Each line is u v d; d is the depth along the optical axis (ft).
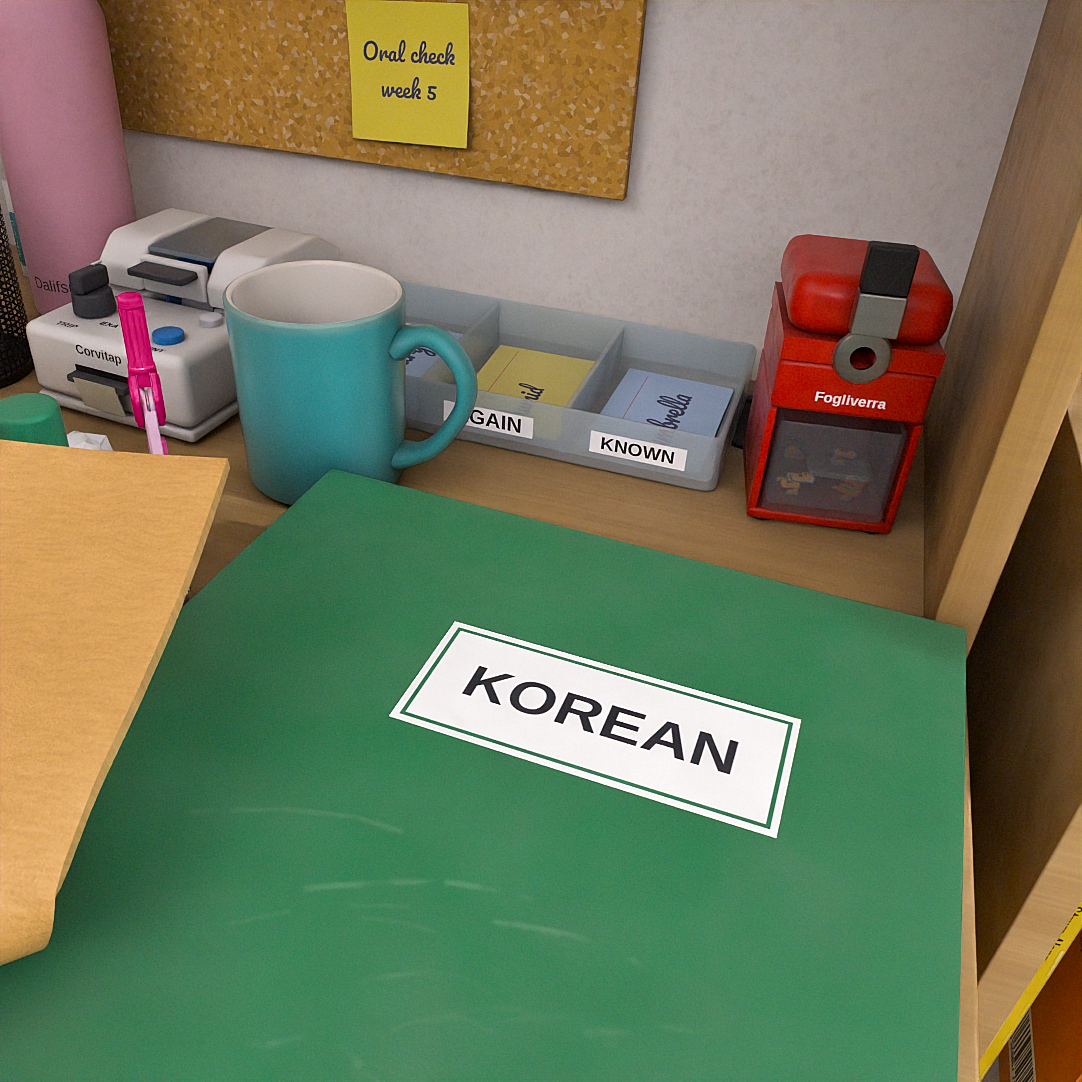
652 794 0.936
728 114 1.803
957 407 1.543
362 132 1.956
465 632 1.112
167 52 2.011
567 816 0.910
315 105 1.975
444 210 2.078
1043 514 1.552
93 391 1.664
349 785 0.924
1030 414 1.136
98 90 1.864
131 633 0.814
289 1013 0.740
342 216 2.159
